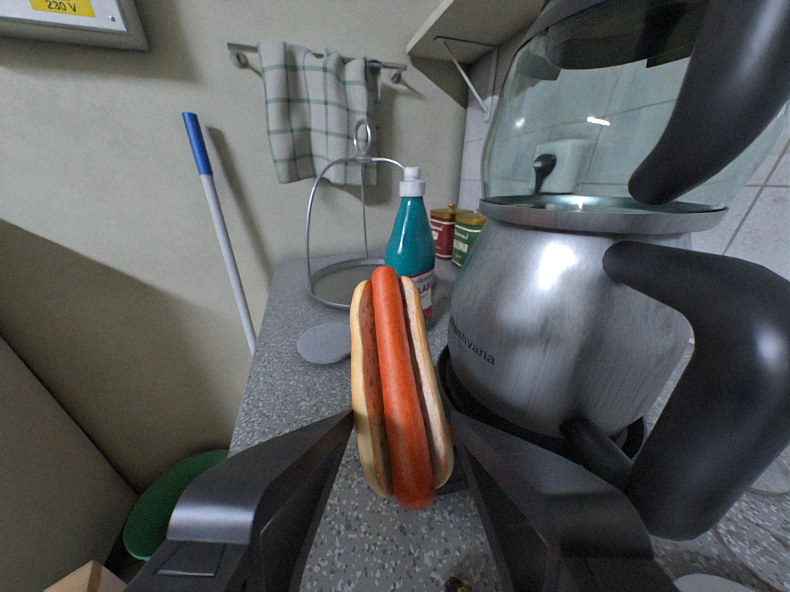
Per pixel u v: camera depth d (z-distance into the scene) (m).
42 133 0.482
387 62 0.562
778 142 0.260
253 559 0.056
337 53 0.518
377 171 0.708
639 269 0.107
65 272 0.577
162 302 0.667
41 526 0.593
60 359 0.644
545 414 0.163
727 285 0.077
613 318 0.133
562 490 0.059
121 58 0.476
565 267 0.139
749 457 0.075
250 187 0.626
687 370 0.085
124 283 0.622
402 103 0.659
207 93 0.533
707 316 0.079
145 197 0.569
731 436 0.075
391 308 0.149
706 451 0.080
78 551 0.662
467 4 0.428
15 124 0.467
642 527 0.053
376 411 0.130
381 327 0.146
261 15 0.512
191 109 0.535
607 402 0.149
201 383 0.796
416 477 0.104
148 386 0.746
